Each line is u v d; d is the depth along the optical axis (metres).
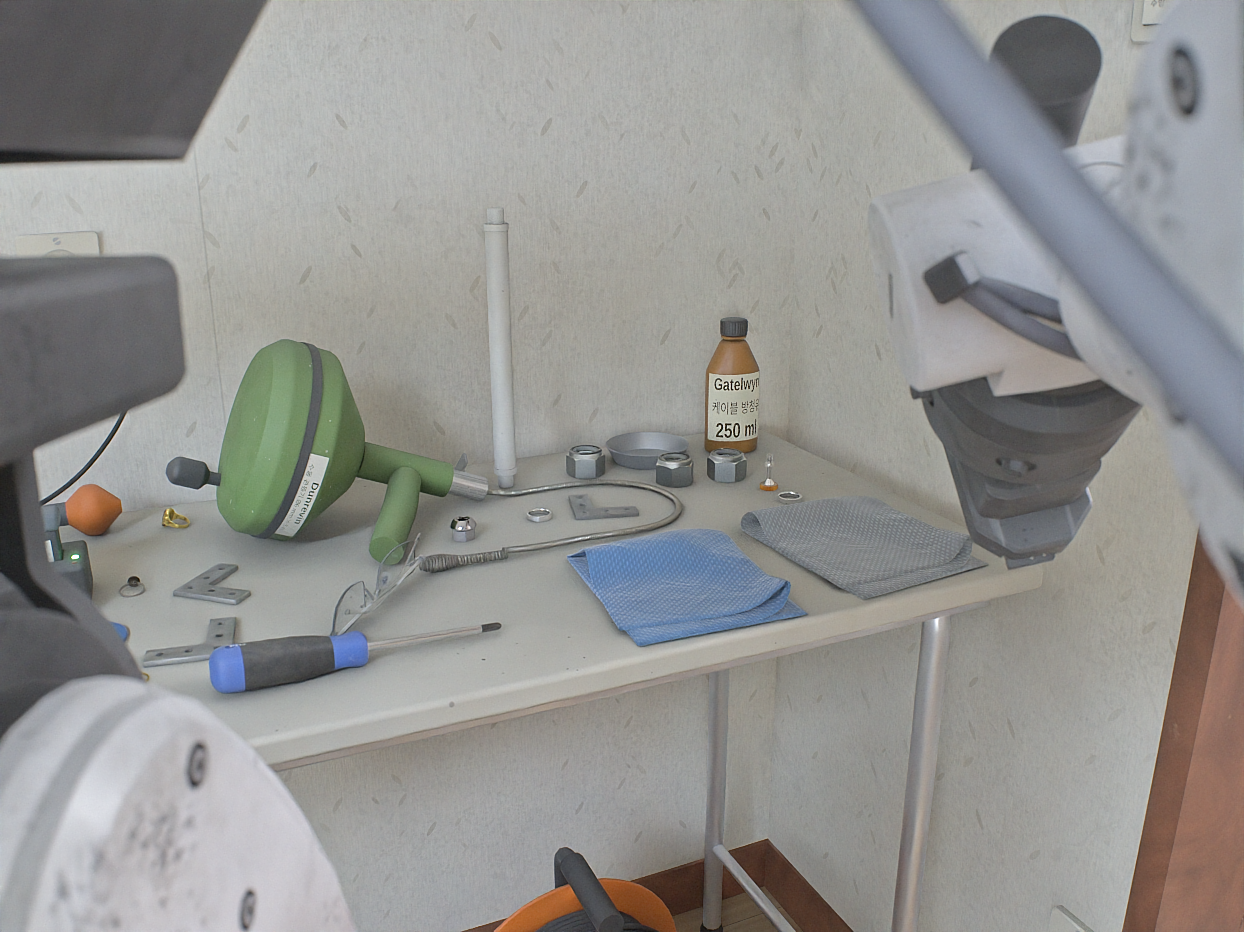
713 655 0.776
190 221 1.008
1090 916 0.978
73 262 0.197
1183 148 0.104
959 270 0.297
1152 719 0.886
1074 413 0.374
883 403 1.172
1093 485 0.915
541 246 1.160
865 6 0.092
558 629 0.792
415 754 1.271
